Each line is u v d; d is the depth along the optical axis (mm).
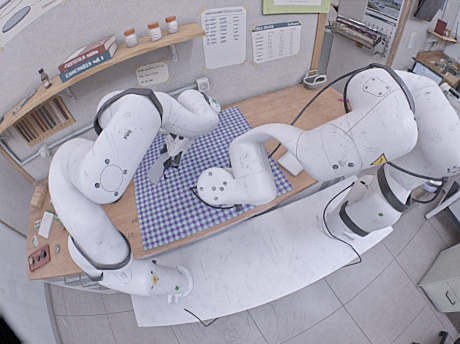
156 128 276
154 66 711
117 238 245
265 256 582
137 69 675
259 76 1049
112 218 563
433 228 1271
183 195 672
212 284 500
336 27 1870
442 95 218
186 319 397
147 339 650
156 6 548
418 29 1511
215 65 869
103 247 207
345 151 226
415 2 1186
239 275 531
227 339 774
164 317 385
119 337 578
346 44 2038
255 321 889
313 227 658
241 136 347
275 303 990
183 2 593
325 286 1065
